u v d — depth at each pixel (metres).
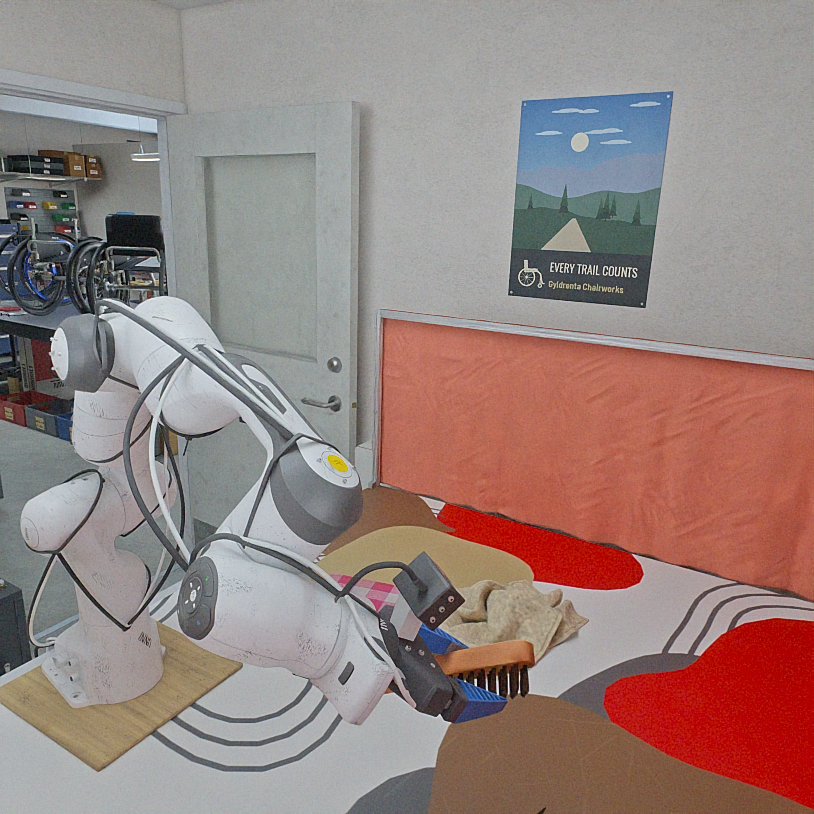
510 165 2.166
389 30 2.286
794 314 1.838
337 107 2.293
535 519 1.888
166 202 2.956
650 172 1.949
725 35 1.783
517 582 1.576
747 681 1.269
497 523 1.894
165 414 0.767
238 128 2.563
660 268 1.994
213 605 0.571
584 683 1.249
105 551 1.074
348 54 2.388
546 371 1.772
